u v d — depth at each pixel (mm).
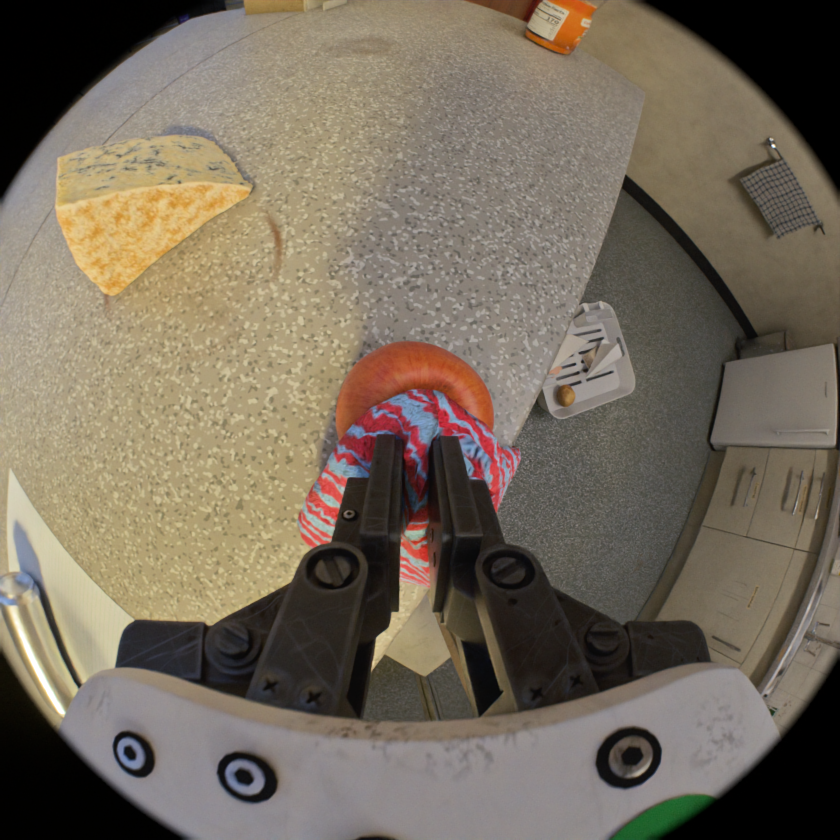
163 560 139
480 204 173
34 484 116
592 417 1195
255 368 152
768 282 1006
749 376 1125
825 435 563
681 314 1321
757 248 910
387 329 163
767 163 454
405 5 170
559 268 180
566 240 182
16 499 107
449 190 170
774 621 507
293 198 155
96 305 131
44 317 118
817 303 738
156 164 95
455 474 72
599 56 579
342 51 158
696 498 1307
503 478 127
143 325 139
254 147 149
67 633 111
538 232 179
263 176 151
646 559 1252
